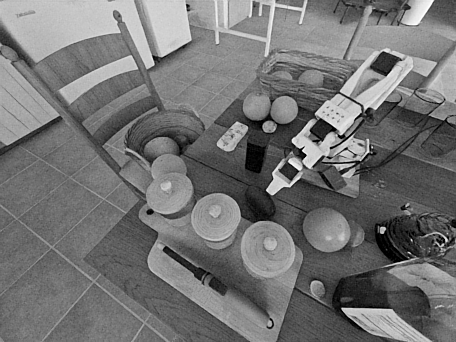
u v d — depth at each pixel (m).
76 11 1.452
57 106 0.600
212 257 0.349
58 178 1.357
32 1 1.245
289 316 0.314
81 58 0.639
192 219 0.301
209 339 0.295
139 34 1.941
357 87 0.340
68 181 1.344
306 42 2.808
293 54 0.701
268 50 2.429
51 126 1.668
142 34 1.968
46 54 1.403
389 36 0.787
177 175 0.349
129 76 0.783
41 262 1.041
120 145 1.552
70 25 1.454
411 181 0.475
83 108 0.682
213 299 0.312
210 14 2.870
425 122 0.602
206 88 2.057
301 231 0.396
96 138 0.744
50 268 1.024
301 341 0.296
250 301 0.293
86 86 1.713
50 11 1.333
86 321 0.898
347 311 0.280
